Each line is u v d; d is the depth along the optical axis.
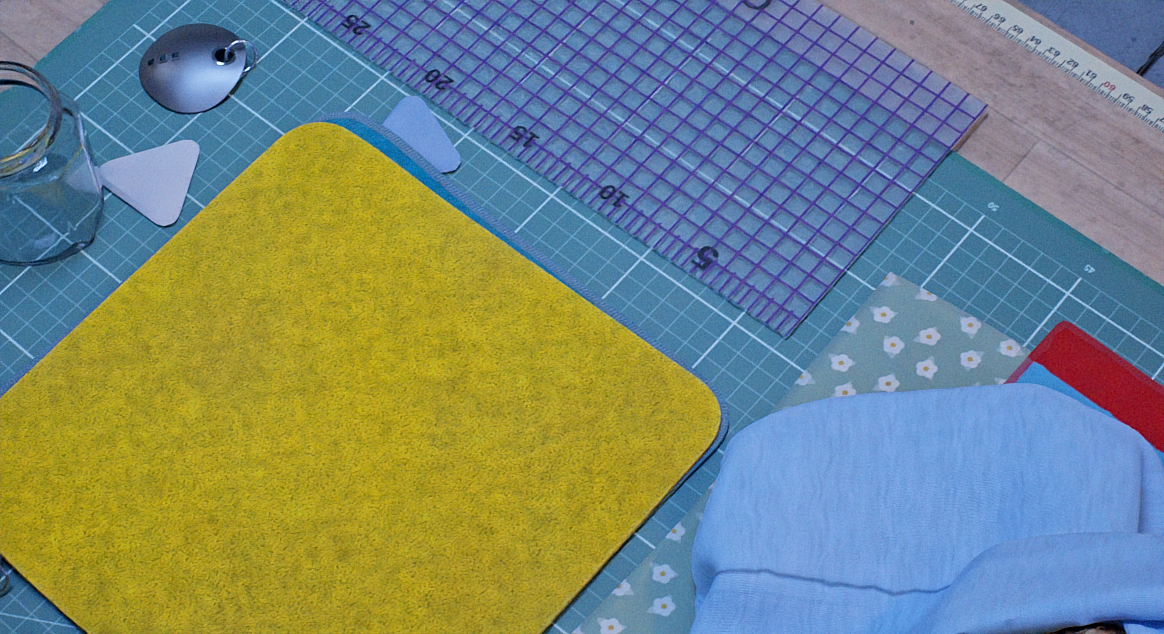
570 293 1.018
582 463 0.973
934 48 1.093
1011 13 1.102
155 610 0.942
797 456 0.943
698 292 1.021
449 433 0.983
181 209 1.056
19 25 1.123
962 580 0.848
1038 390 0.962
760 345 1.005
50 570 0.954
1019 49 1.091
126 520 0.965
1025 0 2.266
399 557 0.952
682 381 0.992
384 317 1.015
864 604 0.913
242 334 1.013
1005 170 1.054
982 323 1.006
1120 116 1.068
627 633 0.934
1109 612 0.785
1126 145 1.059
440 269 1.028
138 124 1.083
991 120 1.069
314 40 1.106
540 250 1.037
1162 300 1.009
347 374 1.000
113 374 1.003
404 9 1.111
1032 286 1.016
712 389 0.992
